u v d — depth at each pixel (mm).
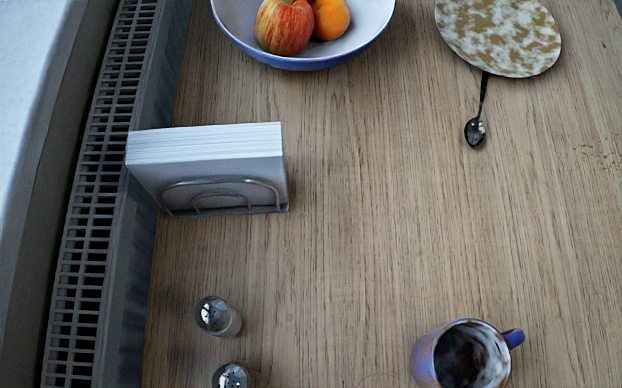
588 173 554
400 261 500
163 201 480
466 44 615
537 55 613
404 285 490
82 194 504
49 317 448
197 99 570
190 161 397
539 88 602
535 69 595
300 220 514
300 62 497
